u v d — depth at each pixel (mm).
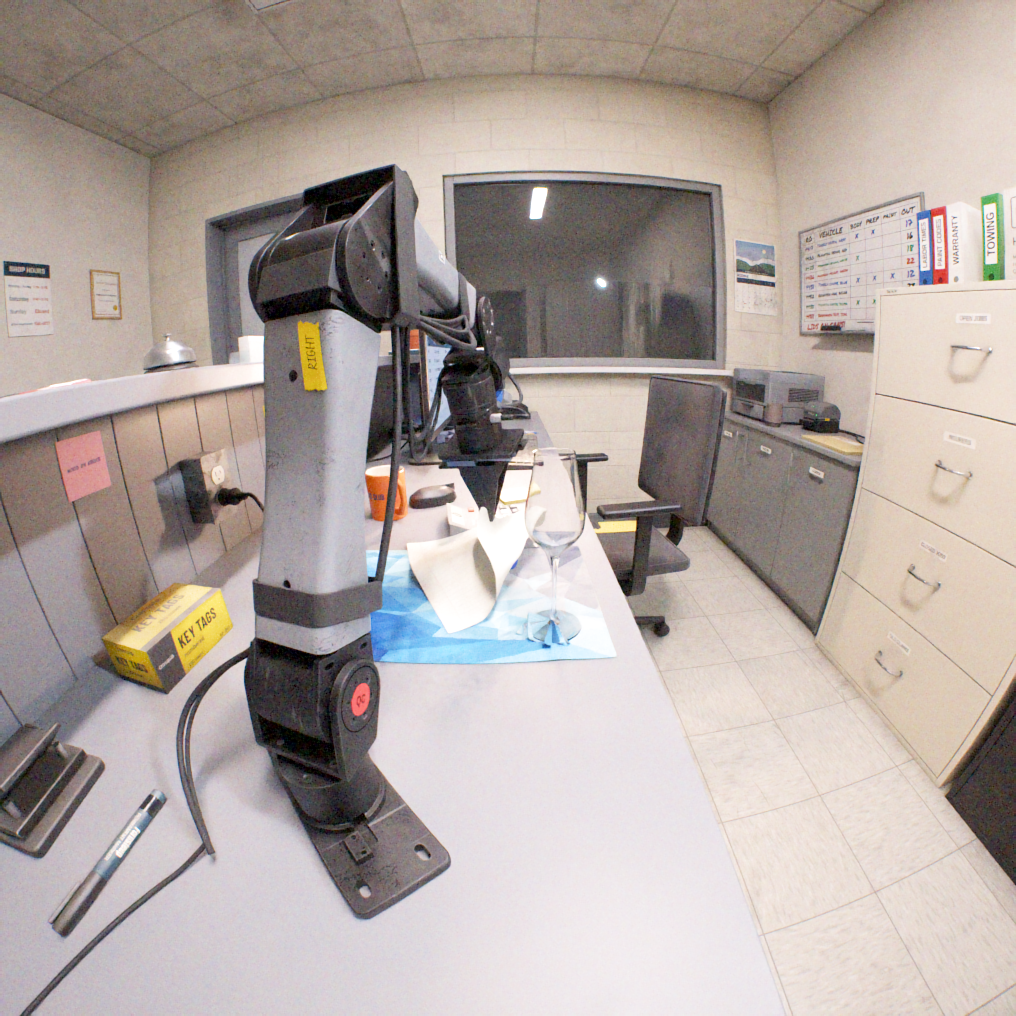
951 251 741
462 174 1944
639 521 1078
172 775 259
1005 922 296
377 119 1805
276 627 220
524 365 2291
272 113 1750
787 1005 352
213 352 2229
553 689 391
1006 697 546
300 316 213
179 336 2188
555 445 2406
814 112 1352
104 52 816
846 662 1168
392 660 436
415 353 1732
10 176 912
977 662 635
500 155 1891
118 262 1762
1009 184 596
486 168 1917
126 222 1742
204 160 1820
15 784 161
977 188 713
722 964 137
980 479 670
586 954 158
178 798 239
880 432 1040
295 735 242
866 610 1098
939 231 761
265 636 222
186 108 1431
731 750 999
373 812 244
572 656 435
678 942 156
